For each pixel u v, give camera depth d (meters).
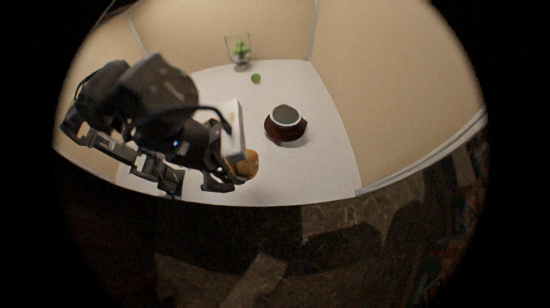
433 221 0.713
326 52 0.479
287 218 1.076
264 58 0.744
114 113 0.058
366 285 0.616
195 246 0.932
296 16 0.462
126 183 0.365
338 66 0.413
